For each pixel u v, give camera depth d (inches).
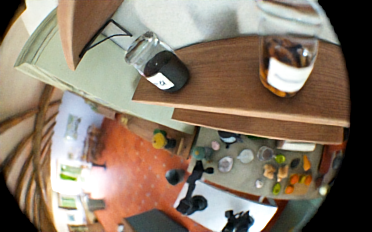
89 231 56.11
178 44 13.17
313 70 2.42
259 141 22.81
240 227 13.67
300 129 7.12
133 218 42.35
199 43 11.79
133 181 92.31
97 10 3.78
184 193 35.51
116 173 115.95
